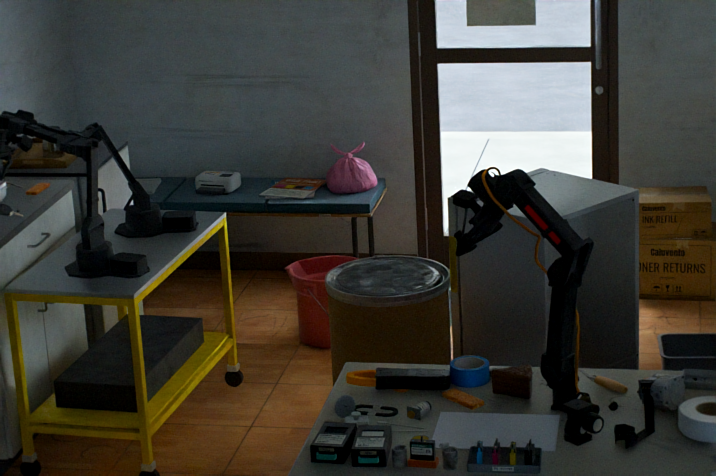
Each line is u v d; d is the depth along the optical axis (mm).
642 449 4046
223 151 7767
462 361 4519
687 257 7181
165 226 6204
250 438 6141
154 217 6197
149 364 6009
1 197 6125
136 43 7688
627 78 7307
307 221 7793
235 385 6595
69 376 5941
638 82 7303
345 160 7403
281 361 6826
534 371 4532
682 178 7395
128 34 7682
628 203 5848
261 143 7720
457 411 4311
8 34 7048
